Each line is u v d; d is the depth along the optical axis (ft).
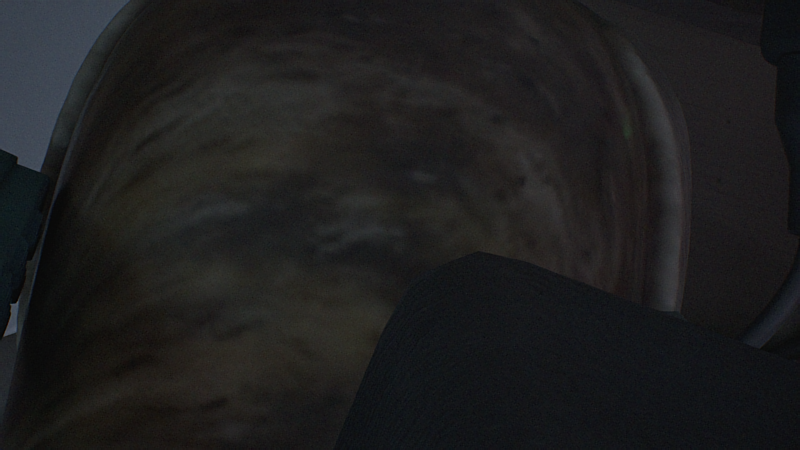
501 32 0.527
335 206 0.490
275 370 0.483
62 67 1.227
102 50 0.570
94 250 0.505
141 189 0.502
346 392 0.481
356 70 0.509
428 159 0.495
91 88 0.568
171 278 0.492
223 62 0.513
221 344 0.486
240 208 0.492
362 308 0.483
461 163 0.495
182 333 0.488
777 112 1.333
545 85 0.516
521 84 0.513
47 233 0.533
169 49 0.523
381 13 0.527
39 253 0.541
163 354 0.489
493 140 0.499
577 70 0.527
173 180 0.499
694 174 1.693
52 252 0.522
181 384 0.486
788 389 0.165
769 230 1.727
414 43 0.518
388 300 0.483
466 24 0.527
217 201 0.494
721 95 1.709
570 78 0.523
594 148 0.514
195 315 0.488
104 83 0.536
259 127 0.500
